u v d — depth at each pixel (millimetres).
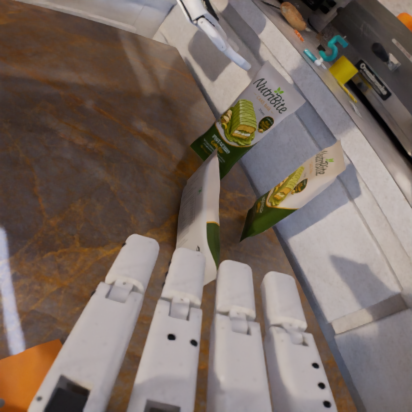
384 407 432
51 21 481
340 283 499
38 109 365
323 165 368
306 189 373
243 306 105
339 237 500
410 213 405
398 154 590
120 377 256
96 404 58
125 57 553
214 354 86
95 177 365
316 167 375
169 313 96
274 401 81
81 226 319
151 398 63
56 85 406
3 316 226
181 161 479
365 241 467
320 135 535
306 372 82
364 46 627
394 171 455
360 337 471
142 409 60
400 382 416
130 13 788
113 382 69
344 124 472
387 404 429
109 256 320
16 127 331
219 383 73
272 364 92
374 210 472
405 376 411
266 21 565
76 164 357
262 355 86
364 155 452
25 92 365
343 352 493
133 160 418
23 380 201
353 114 493
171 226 395
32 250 272
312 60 545
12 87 356
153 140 467
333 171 350
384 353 440
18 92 358
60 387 63
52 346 231
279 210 403
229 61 656
